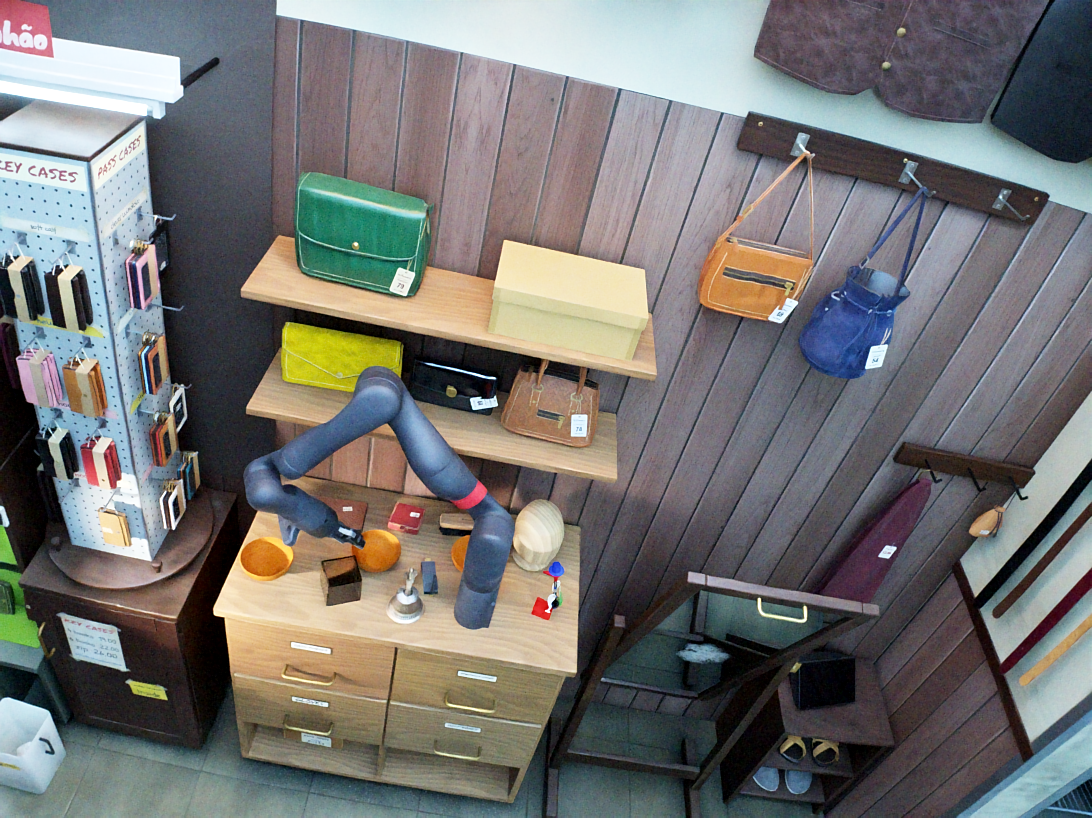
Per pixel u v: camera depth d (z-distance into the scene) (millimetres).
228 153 1548
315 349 1695
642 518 2150
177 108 1492
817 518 2109
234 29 1391
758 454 1976
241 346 1851
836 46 1267
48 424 1567
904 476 1995
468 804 2400
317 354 1703
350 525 1991
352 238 1482
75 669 2062
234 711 2466
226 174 1577
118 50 1235
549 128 1486
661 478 2050
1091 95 1277
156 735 2255
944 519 2084
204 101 1482
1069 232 1545
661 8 1341
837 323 1562
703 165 1516
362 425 1488
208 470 2125
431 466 1568
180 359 1887
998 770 1822
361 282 1546
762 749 2365
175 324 1822
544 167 1535
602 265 1617
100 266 1368
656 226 1600
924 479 1913
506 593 1956
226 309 1787
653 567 2277
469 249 1658
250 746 2289
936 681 2164
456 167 1546
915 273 1632
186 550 1941
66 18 1381
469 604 1799
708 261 1566
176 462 1939
